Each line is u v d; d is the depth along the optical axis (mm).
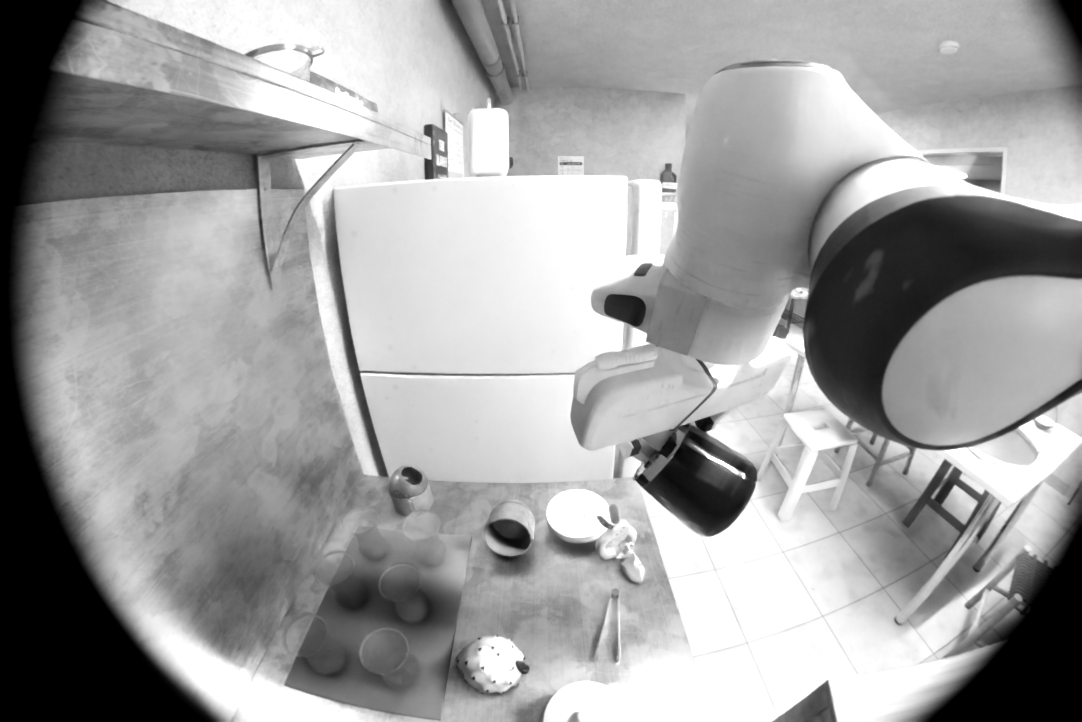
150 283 223
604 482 660
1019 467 514
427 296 608
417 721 221
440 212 574
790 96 130
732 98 146
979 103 1387
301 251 494
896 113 2129
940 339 66
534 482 728
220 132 231
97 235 163
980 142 1446
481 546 501
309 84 198
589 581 442
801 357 1536
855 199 118
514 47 1815
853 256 91
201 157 286
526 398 671
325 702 213
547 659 320
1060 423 908
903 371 75
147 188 218
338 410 578
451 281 604
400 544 480
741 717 556
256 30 329
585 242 604
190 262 277
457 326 625
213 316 310
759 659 726
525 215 586
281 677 222
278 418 411
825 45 1415
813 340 109
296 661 249
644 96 2665
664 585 427
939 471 986
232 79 129
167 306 244
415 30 913
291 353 460
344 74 582
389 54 768
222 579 235
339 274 627
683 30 1539
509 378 658
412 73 939
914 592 763
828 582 940
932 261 68
